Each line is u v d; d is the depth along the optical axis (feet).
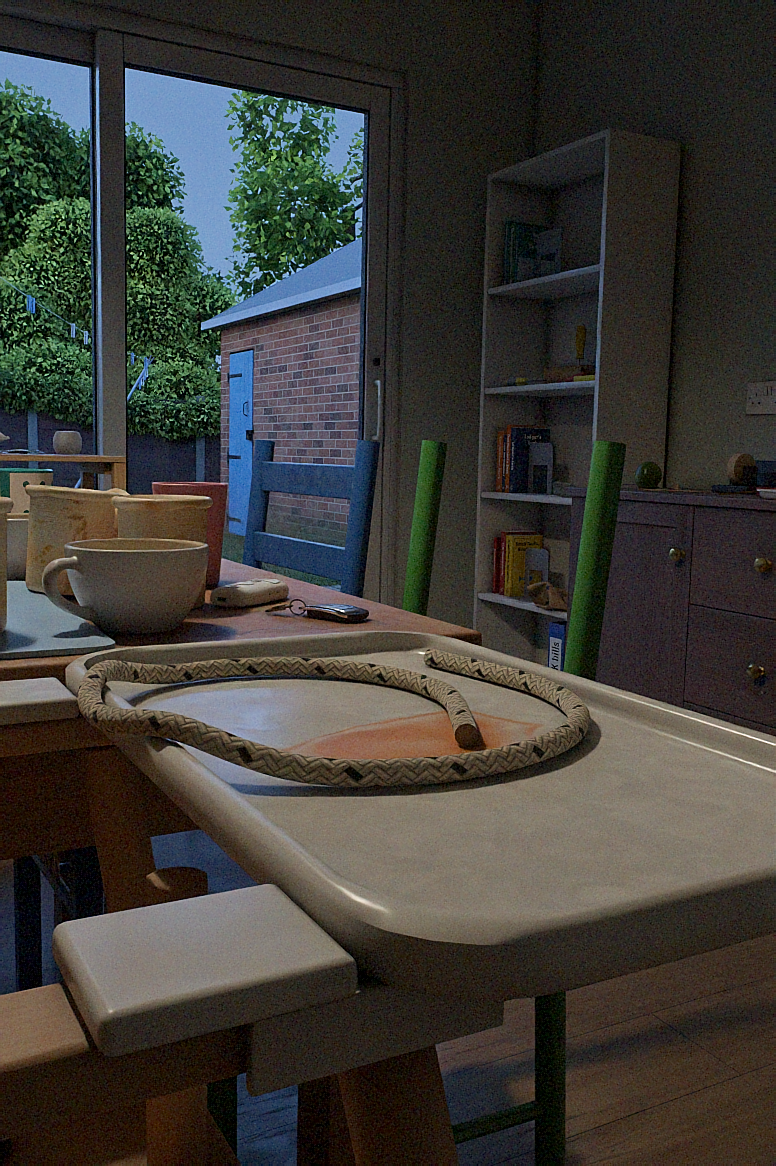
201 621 2.753
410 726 1.770
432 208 11.517
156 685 2.039
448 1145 1.058
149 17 9.950
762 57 9.185
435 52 11.320
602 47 10.978
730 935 1.036
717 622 8.055
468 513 12.190
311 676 2.151
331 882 1.014
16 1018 0.899
